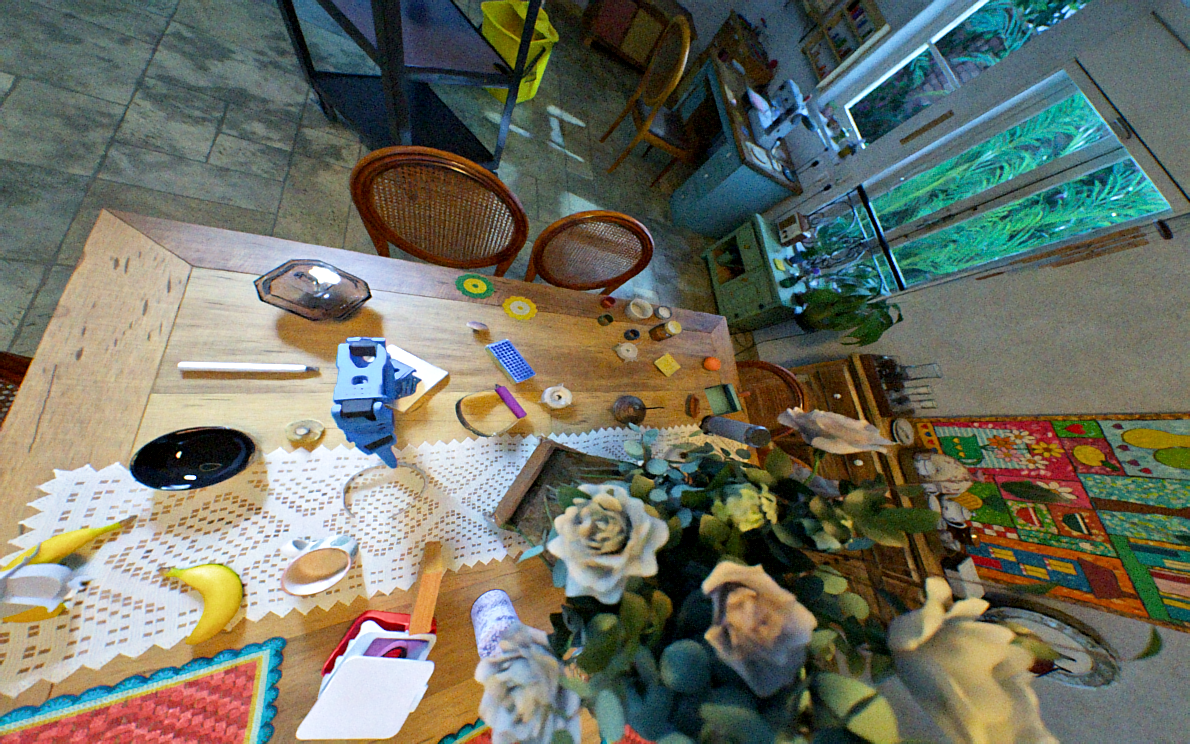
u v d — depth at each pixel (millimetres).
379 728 417
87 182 1050
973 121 1621
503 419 740
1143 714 1134
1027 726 164
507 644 254
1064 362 1317
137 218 540
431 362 701
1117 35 1249
